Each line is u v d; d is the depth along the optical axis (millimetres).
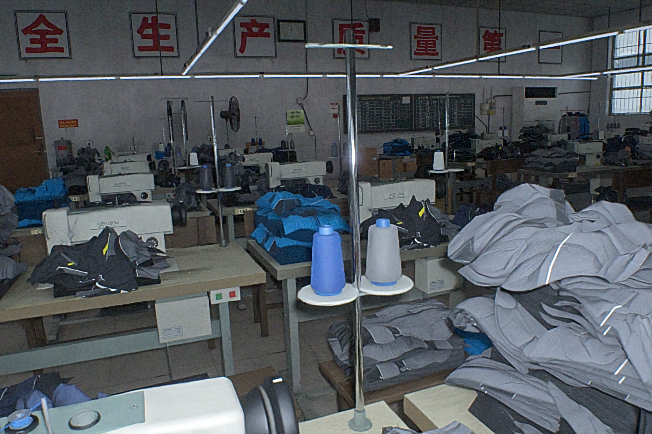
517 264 685
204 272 1845
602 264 617
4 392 1331
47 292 1670
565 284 659
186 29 9441
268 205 2057
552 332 660
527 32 12460
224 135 10070
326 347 2815
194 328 1935
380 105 11245
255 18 9879
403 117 11519
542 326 742
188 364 2665
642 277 660
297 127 10618
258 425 514
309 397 2209
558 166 4535
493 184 5472
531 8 11977
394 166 7640
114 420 469
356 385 854
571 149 4834
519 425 781
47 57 8629
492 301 828
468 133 8537
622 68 9642
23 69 8529
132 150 9459
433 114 11808
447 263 2342
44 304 1553
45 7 8486
